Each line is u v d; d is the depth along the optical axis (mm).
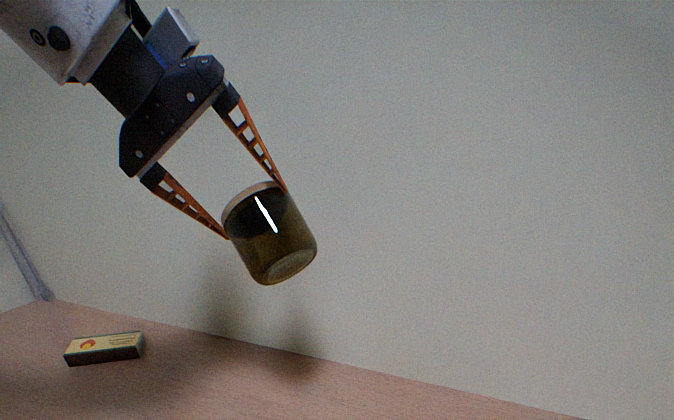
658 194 379
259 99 471
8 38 559
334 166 480
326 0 395
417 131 426
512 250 456
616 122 362
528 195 419
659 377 472
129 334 694
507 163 411
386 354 610
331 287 580
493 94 384
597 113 364
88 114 575
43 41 277
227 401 577
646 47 332
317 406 566
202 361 664
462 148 419
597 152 379
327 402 574
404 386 603
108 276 761
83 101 567
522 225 437
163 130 344
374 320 584
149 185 386
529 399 557
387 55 400
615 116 361
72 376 633
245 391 596
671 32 323
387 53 399
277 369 643
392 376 624
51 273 827
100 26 278
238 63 458
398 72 404
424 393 589
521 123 388
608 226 408
